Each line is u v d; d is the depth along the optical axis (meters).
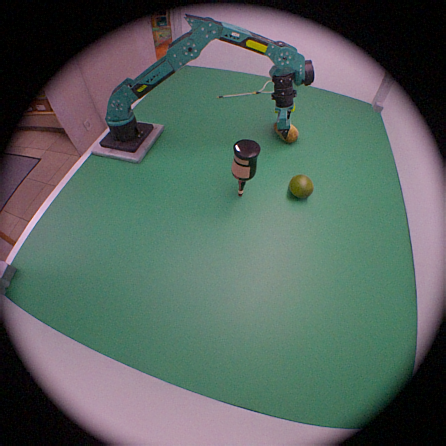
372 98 0.867
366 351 0.404
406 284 0.474
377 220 0.563
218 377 0.384
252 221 0.552
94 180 0.612
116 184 0.604
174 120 0.757
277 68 0.520
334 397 0.365
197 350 0.406
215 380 0.381
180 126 0.739
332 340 0.417
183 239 0.522
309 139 0.721
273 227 0.544
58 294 0.448
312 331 0.426
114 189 0.595
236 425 0.260
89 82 1.462
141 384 0.307
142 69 1.288
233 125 0.746
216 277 0.478
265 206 0.575
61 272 0.473
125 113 0.576
